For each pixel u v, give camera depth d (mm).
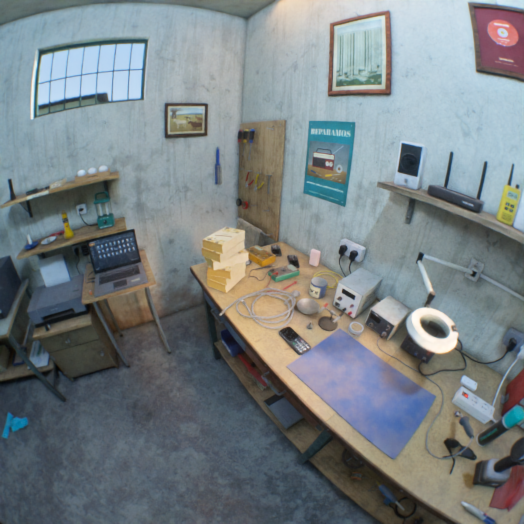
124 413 1009
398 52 587
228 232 1036
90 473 554
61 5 382
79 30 603
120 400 1086
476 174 537
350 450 419
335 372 650
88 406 958
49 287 1042
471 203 471
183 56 1124
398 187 644
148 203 1463
